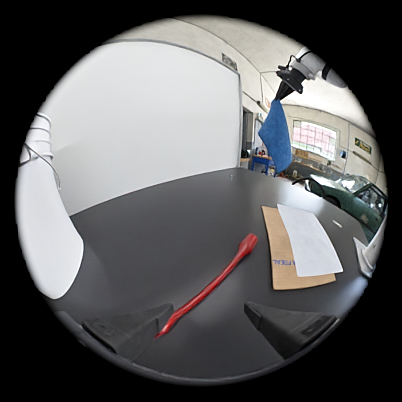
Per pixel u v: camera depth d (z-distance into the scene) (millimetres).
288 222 273
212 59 307
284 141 234
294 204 374
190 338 66
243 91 1379
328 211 302
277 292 116
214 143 693
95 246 186
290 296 98
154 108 370
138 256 193
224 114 625
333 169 2183
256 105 1845
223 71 410
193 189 496
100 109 211
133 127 361
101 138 286
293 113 2720
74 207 287
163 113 410
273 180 656
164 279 156
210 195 443
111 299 93
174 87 354
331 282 68
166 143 502
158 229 272
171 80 319
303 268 135
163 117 422
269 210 336
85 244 180
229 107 617
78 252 133
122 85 205
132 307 96
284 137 228
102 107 212
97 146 288
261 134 263
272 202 392
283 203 383
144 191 488
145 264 179
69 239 114
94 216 297
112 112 259
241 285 145
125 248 205
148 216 319
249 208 358
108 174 377
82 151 244
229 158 852
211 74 395
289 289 112
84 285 87
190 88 401
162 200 409
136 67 172
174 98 394
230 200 407
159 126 435
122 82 193
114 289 113
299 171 3750
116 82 175
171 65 253
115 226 266
